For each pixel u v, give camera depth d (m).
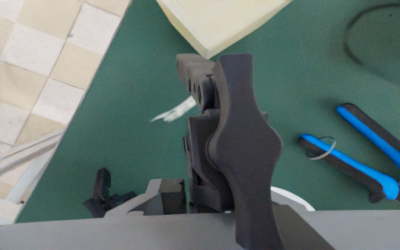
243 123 0.096
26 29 1.247
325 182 0.489
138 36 0.460
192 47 0.461
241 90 0.098
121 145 0.487
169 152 0.487
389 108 0.468
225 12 0.251
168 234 0.115
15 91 1.288
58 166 0.495
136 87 0.472
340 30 0.452
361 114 0.452
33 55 1.263
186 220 0.122
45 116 1.301
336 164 0.462
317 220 0.118
